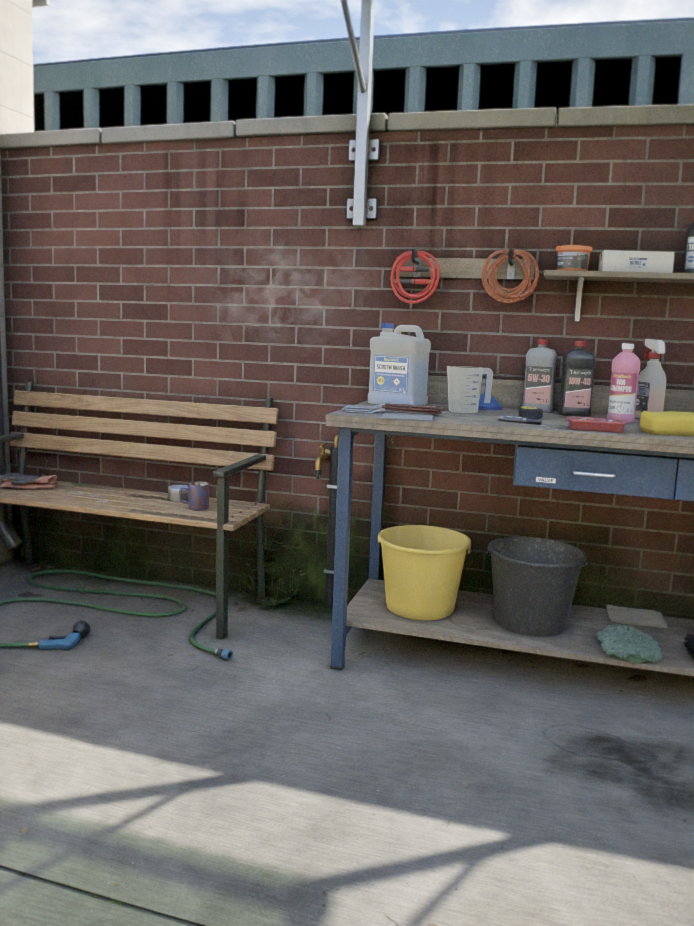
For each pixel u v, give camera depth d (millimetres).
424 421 2230
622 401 2369
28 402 3243
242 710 2206
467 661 2590
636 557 2704
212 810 1742
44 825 1660
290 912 1441
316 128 2767
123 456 3111
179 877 1522
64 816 1695
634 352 2599
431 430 2227
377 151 2714
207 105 4126
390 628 2460
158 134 2948
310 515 3042
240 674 2433
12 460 3423
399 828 1702
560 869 1582
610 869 1585
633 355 2358
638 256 2407
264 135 2846
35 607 2919
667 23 3405
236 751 1991
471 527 2861
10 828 1644
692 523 2631
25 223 3211
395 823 1720
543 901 1489
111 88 4273
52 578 3252
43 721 2096
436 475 2868
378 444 2840
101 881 1500
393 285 2730
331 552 2992
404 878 1544
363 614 2562
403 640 2748
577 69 3544
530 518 2792
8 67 3186
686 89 3427
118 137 2998
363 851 1622
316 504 3027
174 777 1864
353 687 2374
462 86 3705
